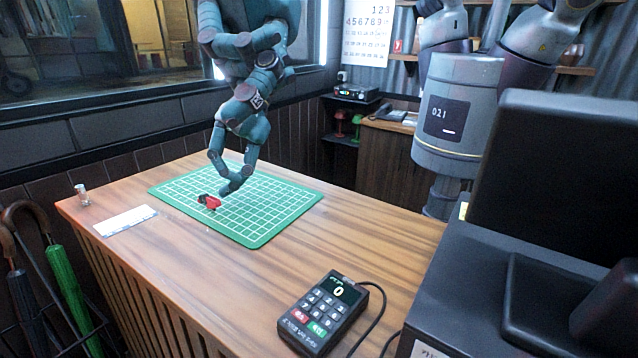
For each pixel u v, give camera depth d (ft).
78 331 3.717
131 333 3.090
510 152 1.053
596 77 4.749
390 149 5.952
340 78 7.089
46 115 2.918
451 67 3.040
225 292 1.765
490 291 1.374
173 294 1.742
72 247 3.387
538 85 2.833
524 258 1.478
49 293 3.323
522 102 0.903
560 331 1.120
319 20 6.258
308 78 6.306
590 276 1.477
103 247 2.158
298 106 6.281
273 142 5.916
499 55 2.815
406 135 5.649
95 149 3.305
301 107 6.383
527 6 4.906
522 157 1.044
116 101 3.441
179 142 4.154
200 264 1.965
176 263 1.967
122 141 3.530
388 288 1.825
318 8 6.169
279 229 2.307
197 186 2.882
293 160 6.706
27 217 2.965
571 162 0.960
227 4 1.403
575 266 1.538
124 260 1.981
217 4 1.385
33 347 2.845
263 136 2.550
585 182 0.996
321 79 6.737
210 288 1.788
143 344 2.940
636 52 4.423
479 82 2.920
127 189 2.818
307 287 1.815
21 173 2.831
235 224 2.350
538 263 1.449
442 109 3.235
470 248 1.643
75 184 3.234
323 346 1.365
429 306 1.290
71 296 3.158
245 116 1.263
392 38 6.328
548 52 2.615
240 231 2.272
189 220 2.401
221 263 1.978
